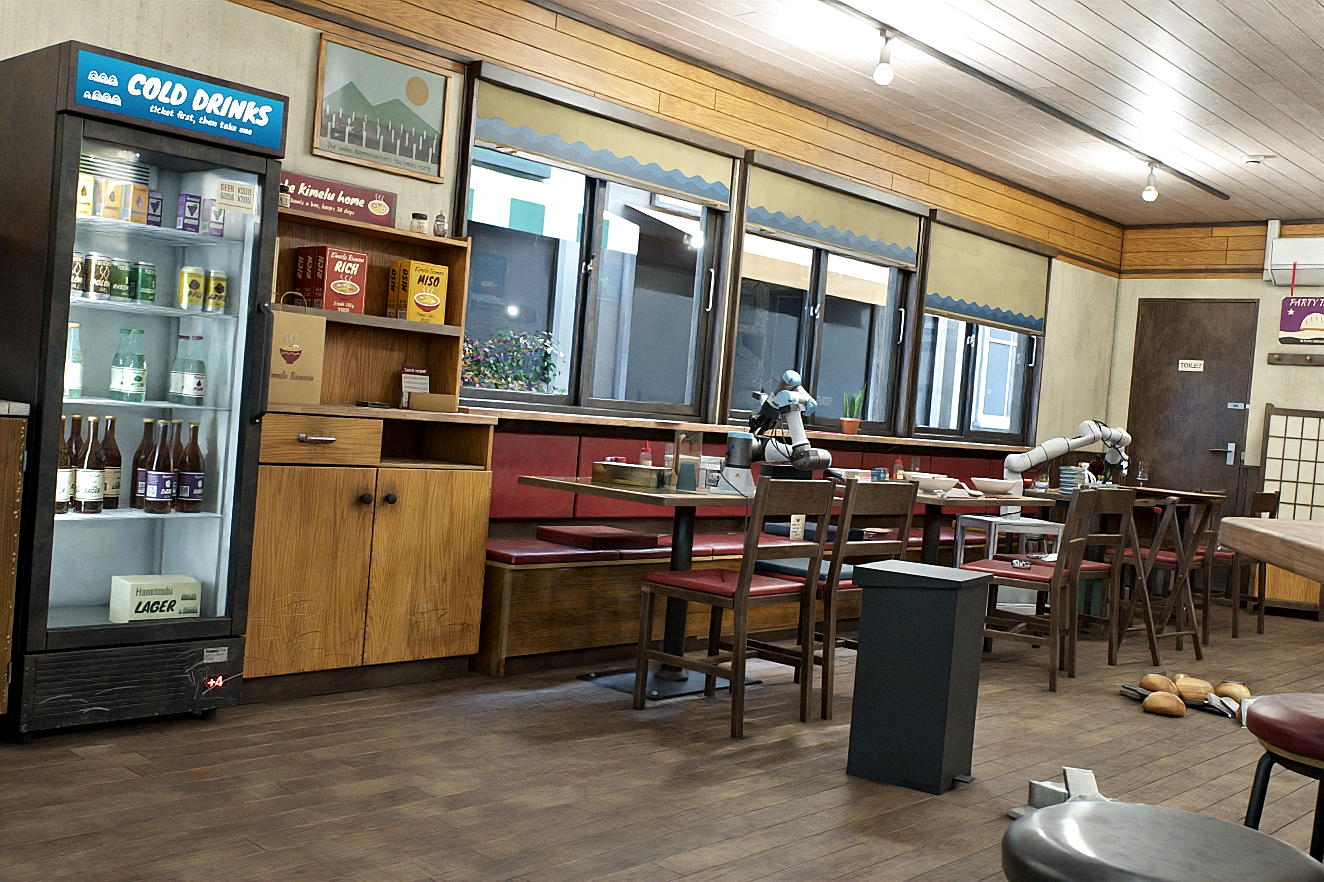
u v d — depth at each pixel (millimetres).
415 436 4692
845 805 3343
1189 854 1202
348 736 3600
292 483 3875
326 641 4007
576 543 4871
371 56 4447
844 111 6379
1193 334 8673
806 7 4815
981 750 4043
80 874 2482
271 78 4187
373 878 2585
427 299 4465
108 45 3797
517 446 5004
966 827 3243
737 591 3941
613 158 5309
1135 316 8943
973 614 3630
